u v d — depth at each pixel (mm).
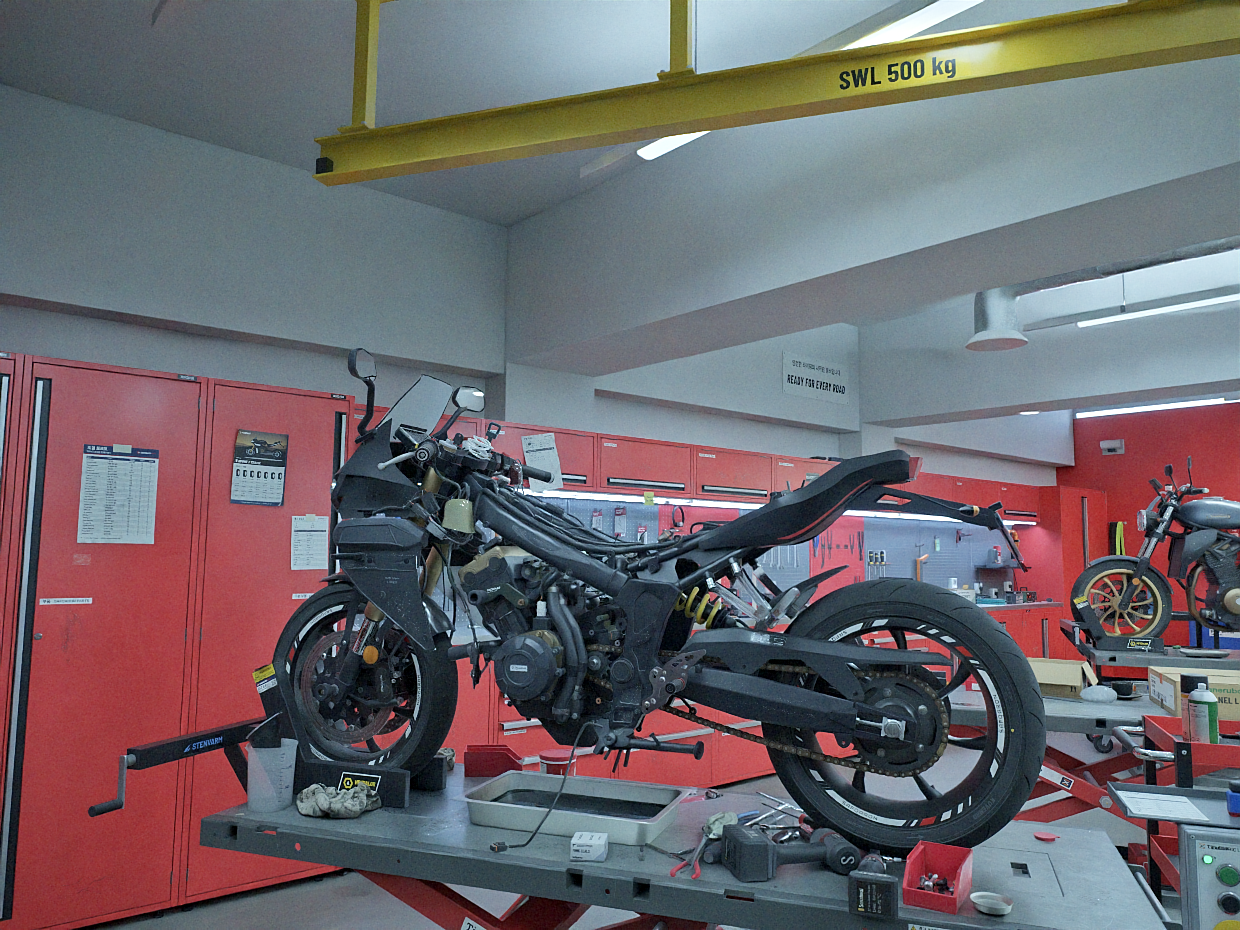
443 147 2653
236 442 3599
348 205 4301
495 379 4868
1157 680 3970
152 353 3881
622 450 5171
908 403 6537
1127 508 8781
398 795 2378
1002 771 1933
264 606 3641
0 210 3400
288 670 2600
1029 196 2676
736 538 2119
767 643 2070
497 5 2897
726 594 2114
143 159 3732
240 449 3617
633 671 2144
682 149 3858
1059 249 2932
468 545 2436
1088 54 2090
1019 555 1973
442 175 4217
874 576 7122
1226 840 1363
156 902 3322
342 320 4243
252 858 3547
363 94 2741
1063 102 2619
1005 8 2777
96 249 3599
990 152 2780
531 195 4441
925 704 1971
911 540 7491
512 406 4803
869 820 2017
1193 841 1377
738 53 3156
